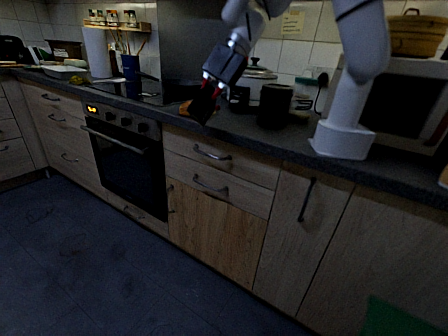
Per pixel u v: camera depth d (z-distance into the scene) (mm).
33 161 1827
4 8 1791
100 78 1449
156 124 942
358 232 674
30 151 1787
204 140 861
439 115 605
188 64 1429
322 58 1026
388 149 720
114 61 1559
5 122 1602
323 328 917
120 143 1043
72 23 1897
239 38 595
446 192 501
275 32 1088
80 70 1412
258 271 996
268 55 1147
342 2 425
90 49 1386
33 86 1489
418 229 583
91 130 1147
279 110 785
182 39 1380
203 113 664
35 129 1767
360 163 603
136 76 1486
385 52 436
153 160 1054
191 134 885
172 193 1115
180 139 930
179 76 1505
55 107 1437
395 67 615
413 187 520
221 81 638
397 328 356
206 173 927
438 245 572
